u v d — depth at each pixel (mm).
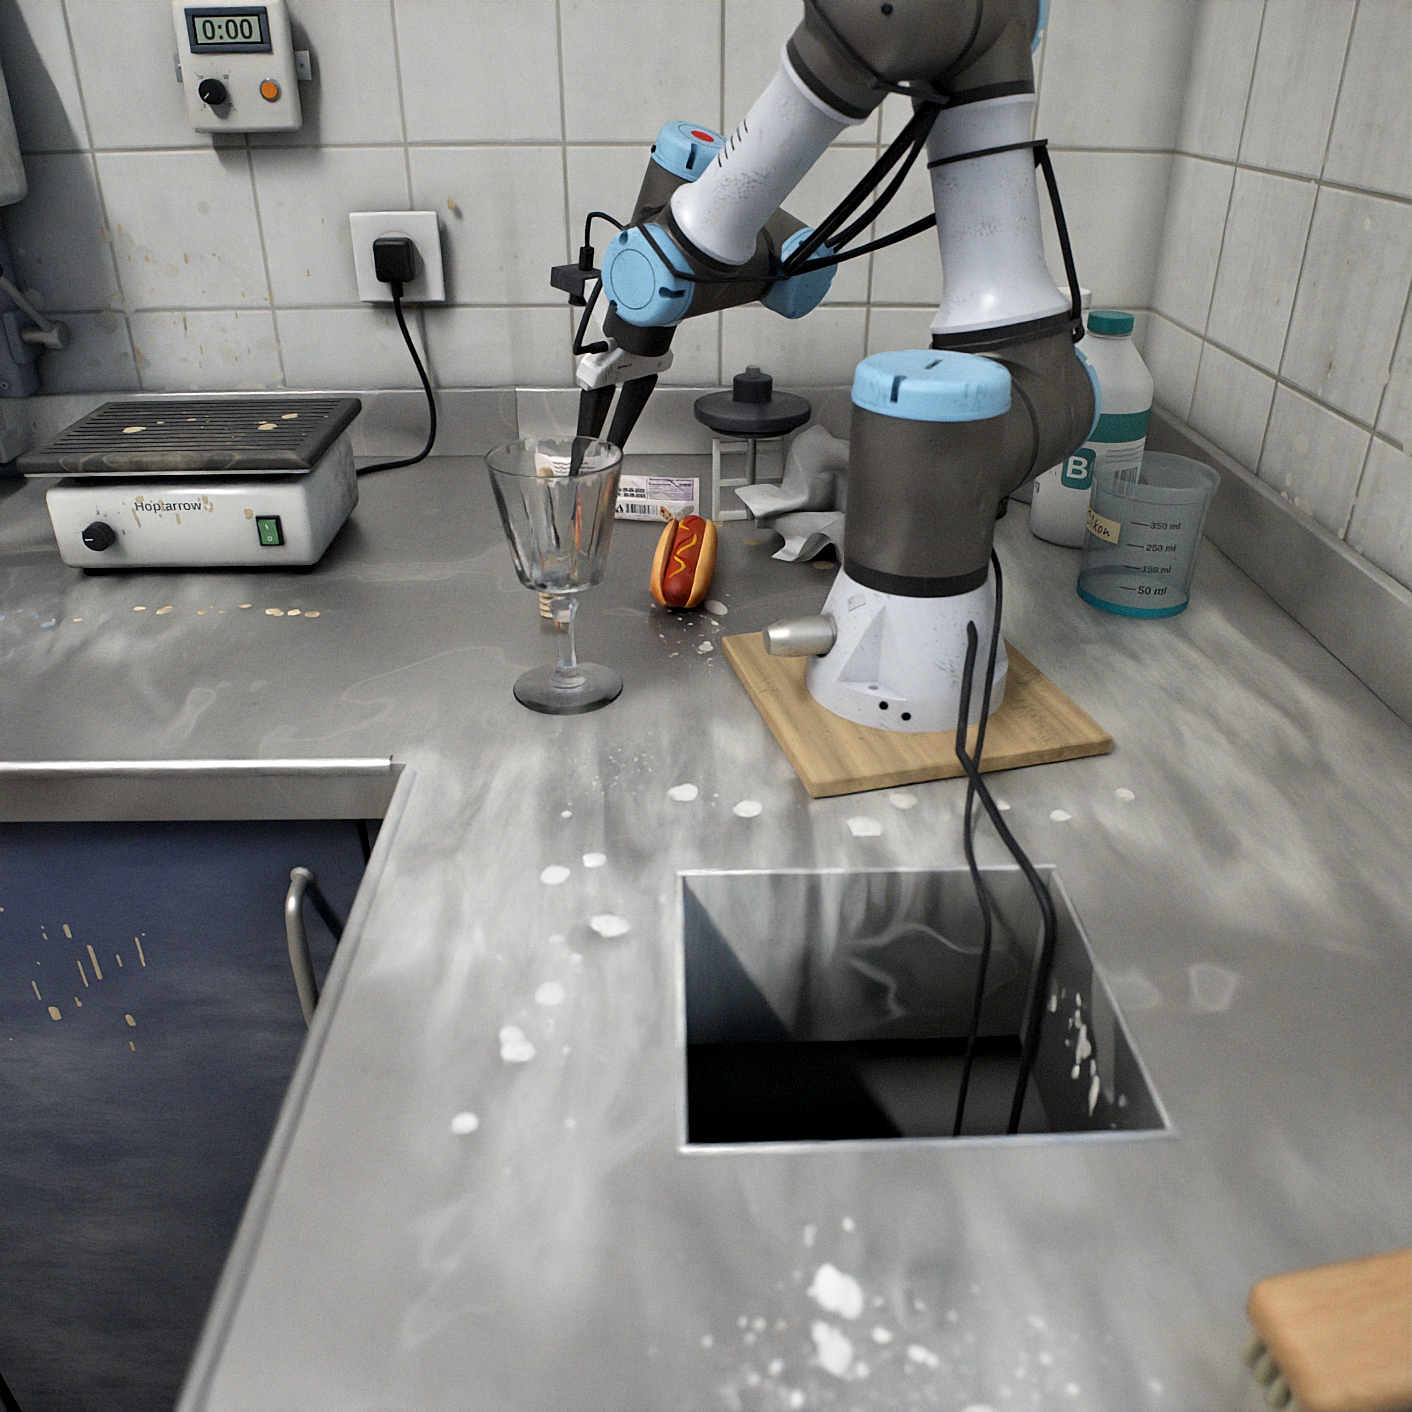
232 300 1155
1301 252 894
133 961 795
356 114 1078
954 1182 441
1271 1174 443
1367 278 806
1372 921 576
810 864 616
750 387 990
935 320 752
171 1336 1006
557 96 1078
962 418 635
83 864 754
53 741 717
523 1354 380
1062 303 723
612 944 559
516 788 676
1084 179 1129
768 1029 660
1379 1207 429
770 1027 660
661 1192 437
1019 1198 435
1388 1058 495
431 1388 369
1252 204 969
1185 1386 370
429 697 770
